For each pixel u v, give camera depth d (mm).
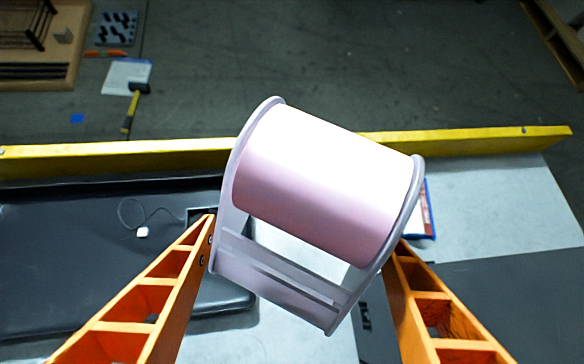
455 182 504
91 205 409
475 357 73
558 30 2087
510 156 543
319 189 83
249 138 87
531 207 500
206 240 106
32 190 392
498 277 264
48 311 350
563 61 2106
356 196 81
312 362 363
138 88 1526
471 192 499
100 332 72
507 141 495
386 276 102
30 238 382
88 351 72
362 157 85
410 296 84
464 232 465
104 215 406
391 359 275
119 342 74
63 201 407
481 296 255
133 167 424
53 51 1614
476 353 72
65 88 1508
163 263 94
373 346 317
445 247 450
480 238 464
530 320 251
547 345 244
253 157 86
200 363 349
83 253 382
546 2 2227
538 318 253
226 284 386
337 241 86
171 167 438
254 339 366
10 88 1459
